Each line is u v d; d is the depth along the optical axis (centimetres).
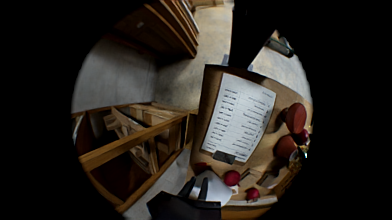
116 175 30.6
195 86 114.8
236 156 24.2
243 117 21.2
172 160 65.8
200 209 5.3
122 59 59.7
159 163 62.4
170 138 70.1
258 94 17.8
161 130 43.0
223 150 25.8
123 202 13.0
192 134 103.7
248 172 21.4
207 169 28.6
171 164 67.0
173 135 74.8
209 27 77.7
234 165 25.5
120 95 78.2
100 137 52.8
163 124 45.2
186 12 39.2
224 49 83.7
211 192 18.0
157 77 138.8
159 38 60.5
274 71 59.1
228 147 24.9
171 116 68.9
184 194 9.8
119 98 77.8
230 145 24.5
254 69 74.5
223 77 21.1
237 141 23.2
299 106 6.3
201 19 74.9
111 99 65.6
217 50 88.2
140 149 41.6
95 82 36.2
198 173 33.6
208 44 90.0
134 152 37.3
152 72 122.3
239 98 20.6
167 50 92.7
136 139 26.6
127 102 92.8
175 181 48.8
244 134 21.9
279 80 58.4
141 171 46.8
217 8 49.5
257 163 21.1
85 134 18.6
